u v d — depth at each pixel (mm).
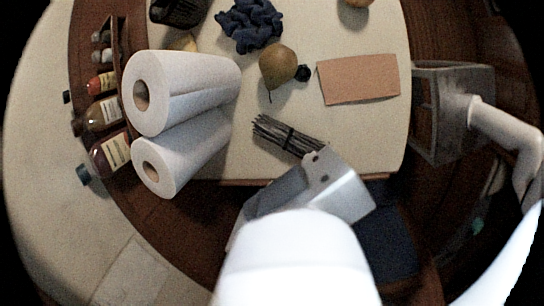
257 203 104
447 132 258
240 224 128
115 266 184
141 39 272
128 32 175
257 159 437
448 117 239
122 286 175
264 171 452
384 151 348
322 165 107
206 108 254
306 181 98
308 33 257
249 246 55
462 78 166
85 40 95
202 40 294
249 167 456
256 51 296
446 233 859
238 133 408
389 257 492
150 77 133
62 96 83
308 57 284
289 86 325
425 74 249
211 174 503
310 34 257
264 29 244
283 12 239
